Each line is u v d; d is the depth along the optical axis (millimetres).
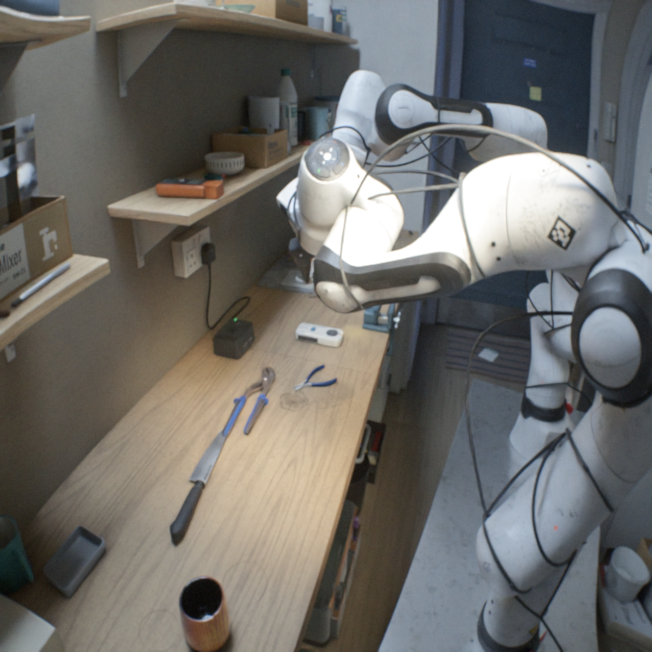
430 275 539
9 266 591
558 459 552
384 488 2144
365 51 2211
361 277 605
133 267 1096
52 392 881
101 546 779
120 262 1048
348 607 1661
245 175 1252
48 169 800
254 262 1791
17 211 655
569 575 921
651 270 384
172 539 819
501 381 2883
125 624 677
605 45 2446
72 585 699
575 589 884
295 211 752
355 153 910
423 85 2183
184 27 1097
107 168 966
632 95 2409
